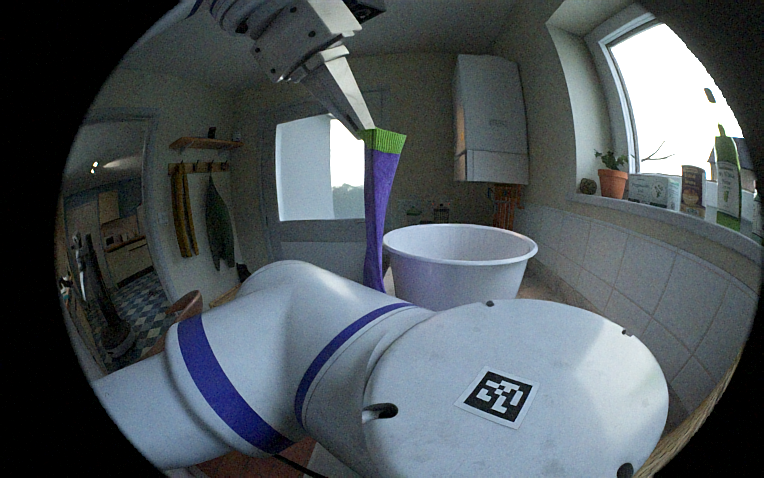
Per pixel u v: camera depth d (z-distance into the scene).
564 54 0.372
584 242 0.506
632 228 0.320
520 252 0.399
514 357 0.084
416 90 1.175
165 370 0.064
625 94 0.310
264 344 0.114
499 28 0.652
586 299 0.473
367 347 0.106
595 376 0.059
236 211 1.529
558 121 0.550
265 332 0.121
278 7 0.051
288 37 0.085
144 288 1.789
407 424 0.054
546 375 0.069
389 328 0.119
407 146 1.311
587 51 0.337
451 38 0.851
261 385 0.094
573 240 0.562
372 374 0.082
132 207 2.033
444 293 0.302
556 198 0.662
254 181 1.438
